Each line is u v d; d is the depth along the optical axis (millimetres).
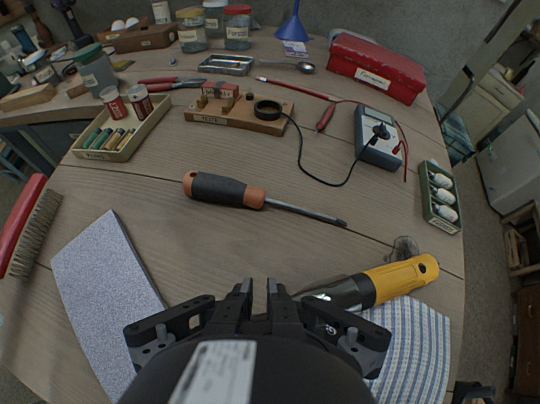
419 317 244
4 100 283
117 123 290
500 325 1199
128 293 210
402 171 304
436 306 251
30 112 312
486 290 1258
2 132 422
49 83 291
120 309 205
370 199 281
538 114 1006
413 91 328
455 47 312
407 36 355
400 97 359
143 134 277
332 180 283
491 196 1437
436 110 701
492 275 1300
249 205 252
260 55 377
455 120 707
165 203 258
